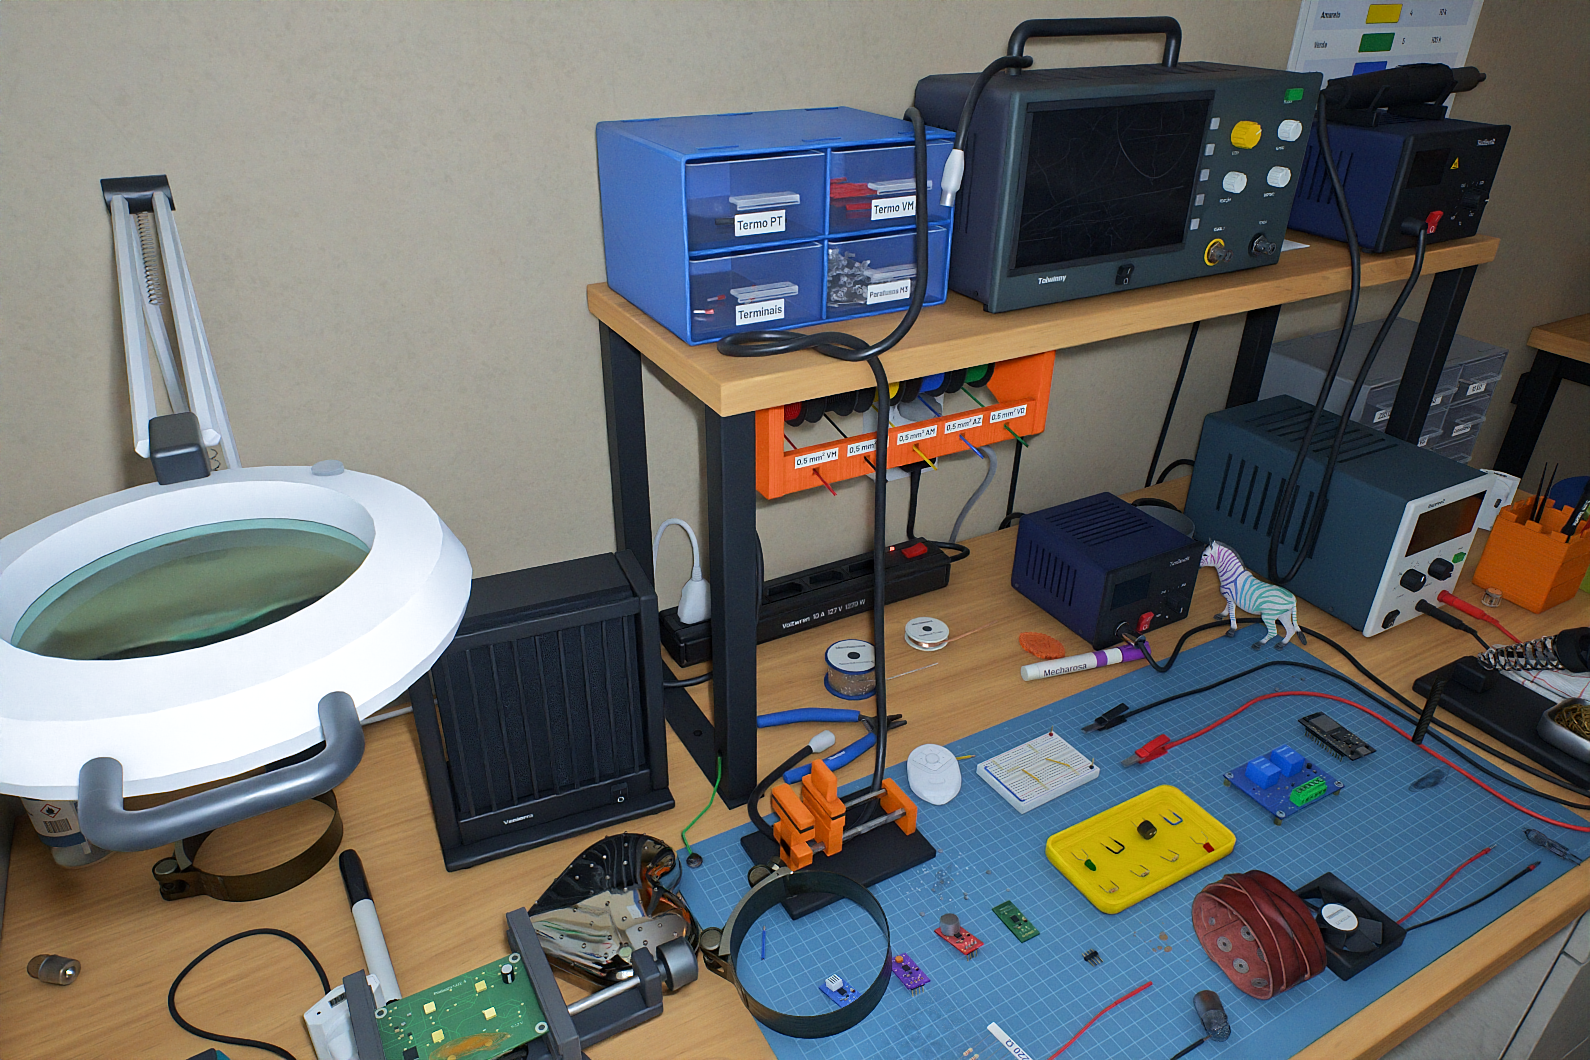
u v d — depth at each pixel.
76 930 0.697
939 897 0.727
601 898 0.670
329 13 0.674
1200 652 0.985
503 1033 0.519
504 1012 0.529
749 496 0.684
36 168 0.635
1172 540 0.994
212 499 0.399
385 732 0.875
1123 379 1.205
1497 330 1.571
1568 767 0.833
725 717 0.767
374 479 0.410
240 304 0.722
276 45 0.667
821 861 0.740
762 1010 0.628
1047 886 0.737
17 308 0.661
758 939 0.694
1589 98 1.421
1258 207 0.822
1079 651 0.988
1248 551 1.105
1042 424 0.846
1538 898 0.735
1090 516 1.034
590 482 0.919
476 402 0.836
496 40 0.728
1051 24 0.754
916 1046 0.628
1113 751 0.862
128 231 0.594
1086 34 0.775
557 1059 0.509
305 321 0.747
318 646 0.312
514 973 0.549
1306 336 1.294
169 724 0.287
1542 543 1.032
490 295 0.804
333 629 0.319
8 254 0.647
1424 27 1.187
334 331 0.760
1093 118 0.702
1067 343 0.753
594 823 0.772
